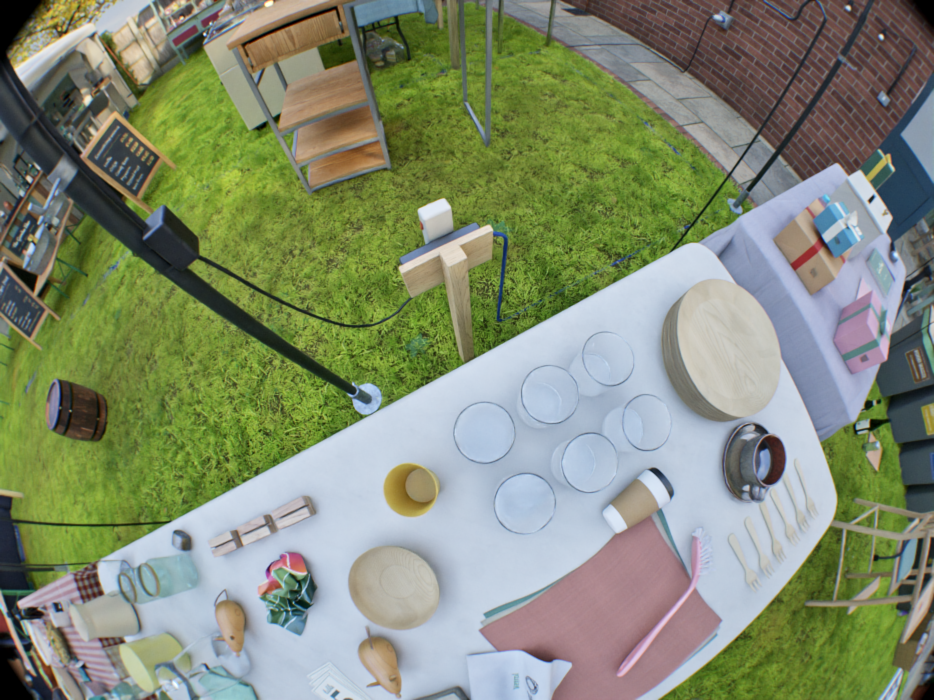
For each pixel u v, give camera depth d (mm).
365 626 422
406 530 484
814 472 480
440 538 481
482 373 558
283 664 393
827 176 778
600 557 463
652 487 442
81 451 1164
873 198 542
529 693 367
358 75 1276
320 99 1222
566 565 464
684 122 1854
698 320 520
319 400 1283
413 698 387
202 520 473
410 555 461
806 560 984
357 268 1467
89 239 1718
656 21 1999
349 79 1268
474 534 483
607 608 436
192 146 1887
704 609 418
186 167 1815
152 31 2073
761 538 452
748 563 439
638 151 1695
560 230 1496
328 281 1431
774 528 455
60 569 769
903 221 1375
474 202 1568
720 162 1732
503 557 471
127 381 1314
